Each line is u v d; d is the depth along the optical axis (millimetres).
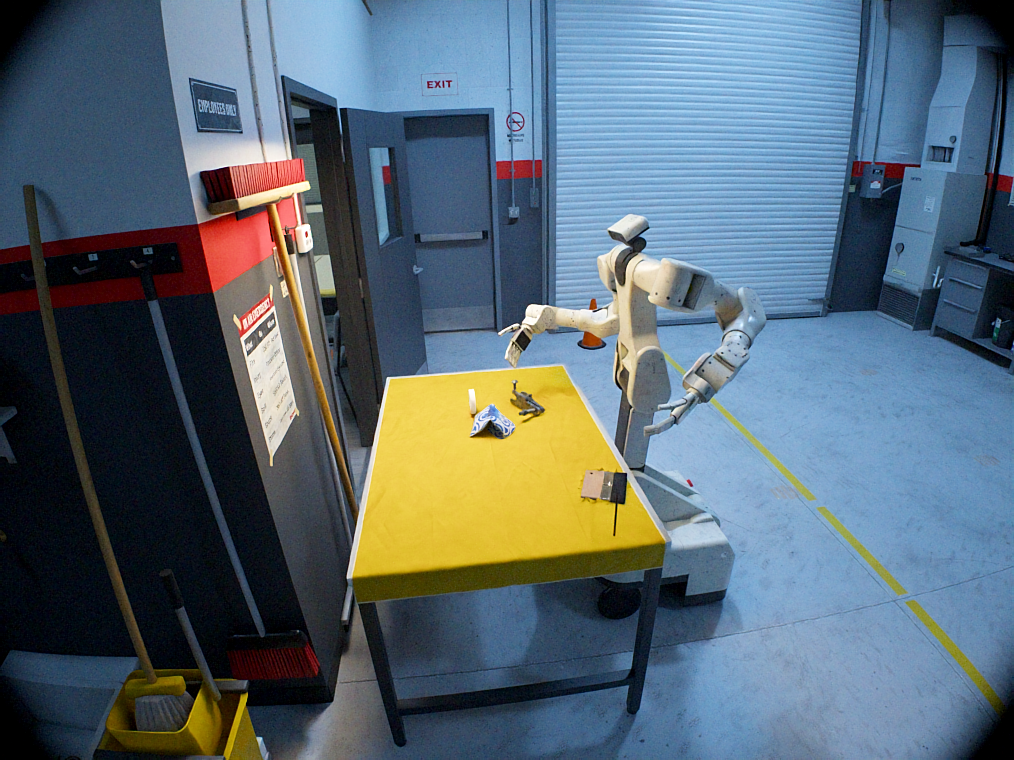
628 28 4369
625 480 1639
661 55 4491
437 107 4523
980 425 3385
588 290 5274
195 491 1391
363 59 3703
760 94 4696
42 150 1002
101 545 1161
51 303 1139
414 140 4765
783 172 5009
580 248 5098
